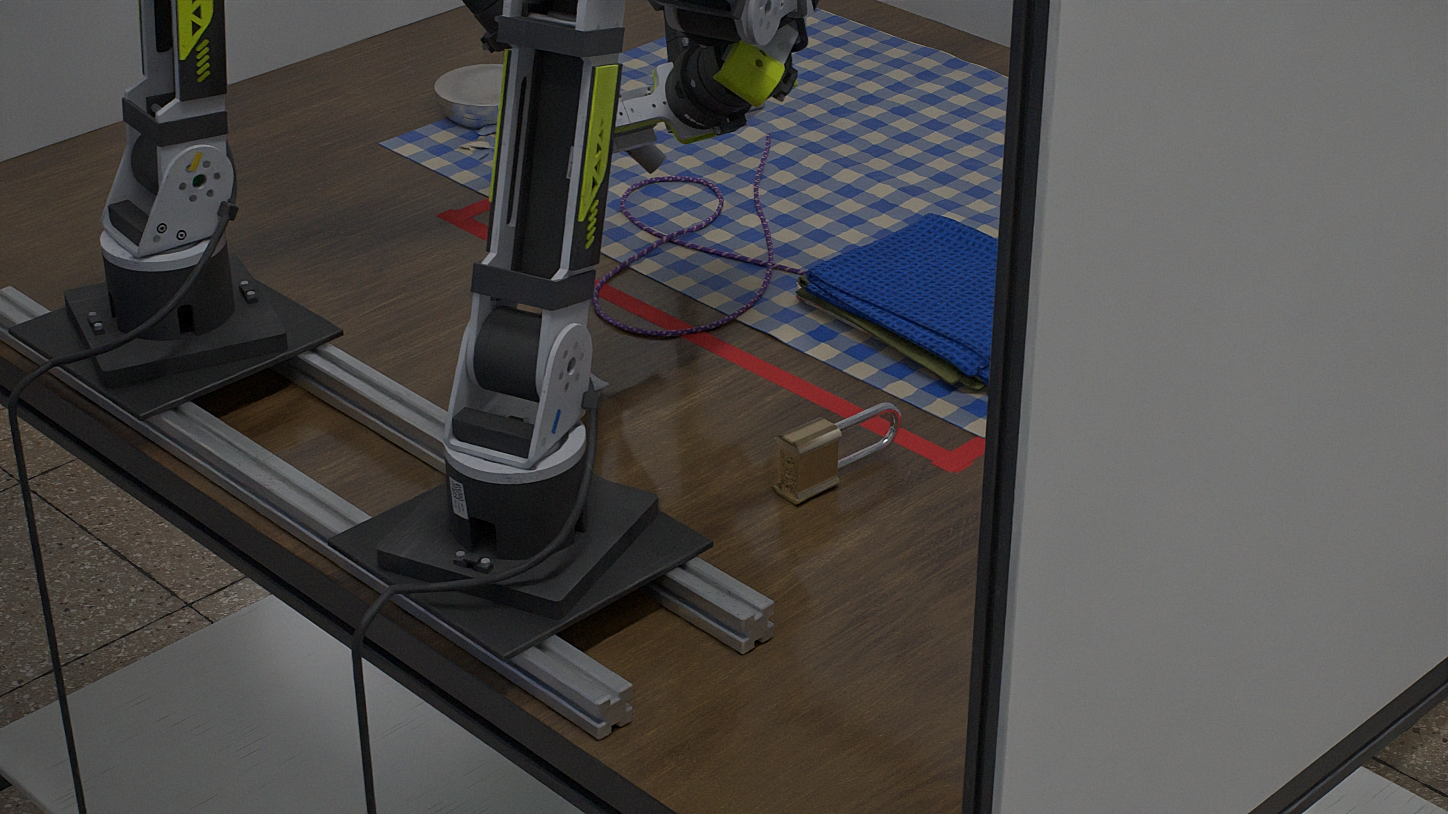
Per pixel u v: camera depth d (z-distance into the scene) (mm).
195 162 1827
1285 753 1482
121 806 2395
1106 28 1057
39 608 3072
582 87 1545
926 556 1712
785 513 1758
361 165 2258
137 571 3142
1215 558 1319
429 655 1628
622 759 1521
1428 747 2835
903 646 1622
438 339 1977
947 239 2049
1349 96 1233
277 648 2616
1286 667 1437
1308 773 1534
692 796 1491
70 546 3191
